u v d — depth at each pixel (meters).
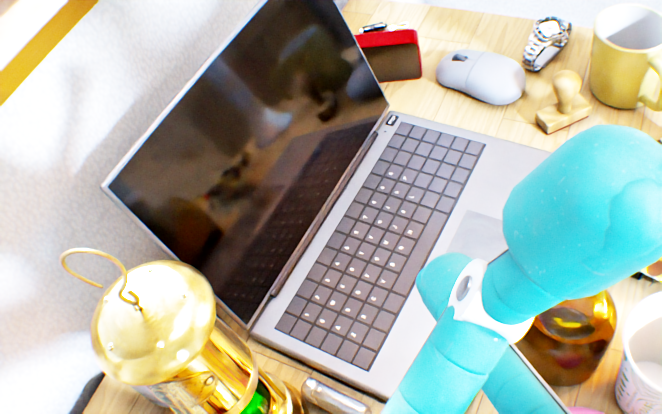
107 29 0.509
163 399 0.381
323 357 0.543
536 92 0.695
